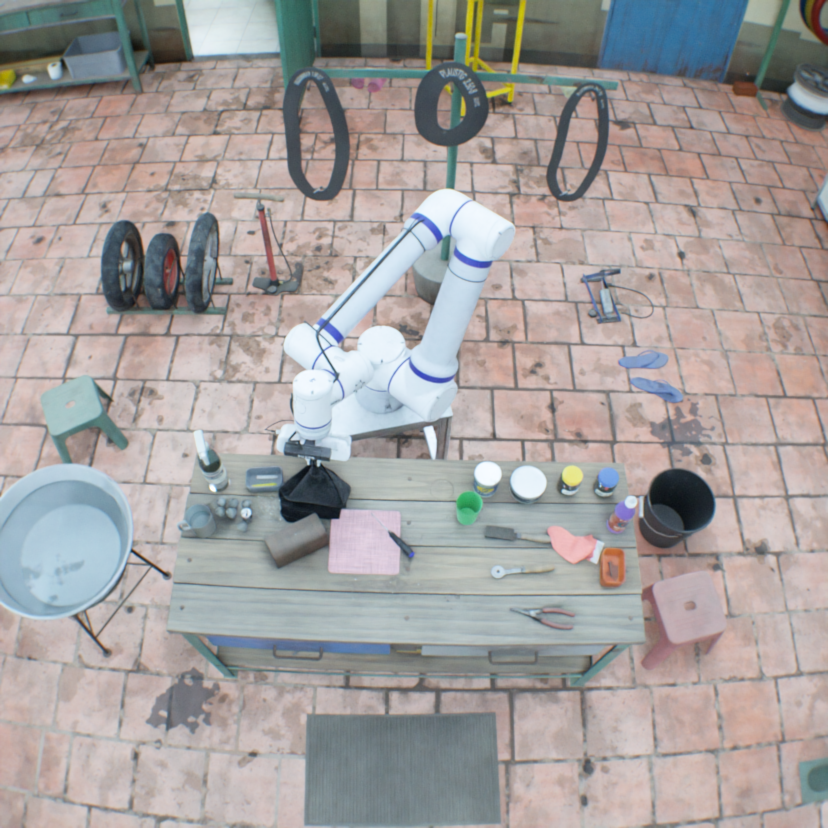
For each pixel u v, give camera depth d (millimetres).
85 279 3713
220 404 3291
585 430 3247
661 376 3418
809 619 2750
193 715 2535
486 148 4340
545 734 2525
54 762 2394
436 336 2216
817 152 4520
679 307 3666
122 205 4039
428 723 2543
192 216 3977
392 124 4461
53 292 3664
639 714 2560
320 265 3770
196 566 2102
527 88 4735
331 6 4560
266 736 2505
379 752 2481
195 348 3464
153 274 3287
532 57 4872
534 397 3340
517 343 3512
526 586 2089
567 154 4333
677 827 2315
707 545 2942
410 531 2180
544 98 4672
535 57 4870
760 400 3353
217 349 3462
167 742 2474
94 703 2536
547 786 2419
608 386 3380
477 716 2559
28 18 4074
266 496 2240
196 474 2270
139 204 4038
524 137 4415
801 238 4007
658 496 2991
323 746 2489
